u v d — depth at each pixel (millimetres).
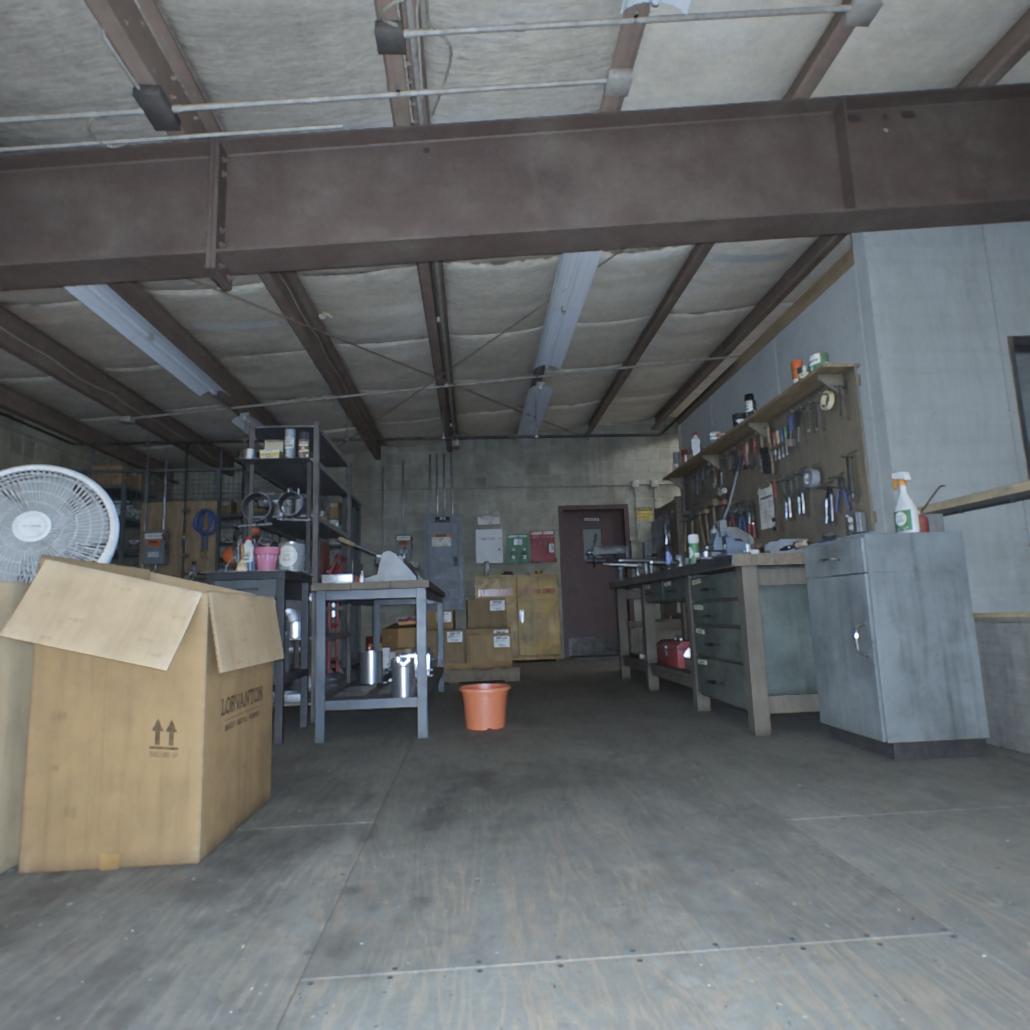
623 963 1190
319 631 3501
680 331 6288
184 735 1800
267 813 2198
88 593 1818
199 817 1773
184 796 1778
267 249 2945
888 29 3036
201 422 7123
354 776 2670
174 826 1765
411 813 2141
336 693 3795
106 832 1751
